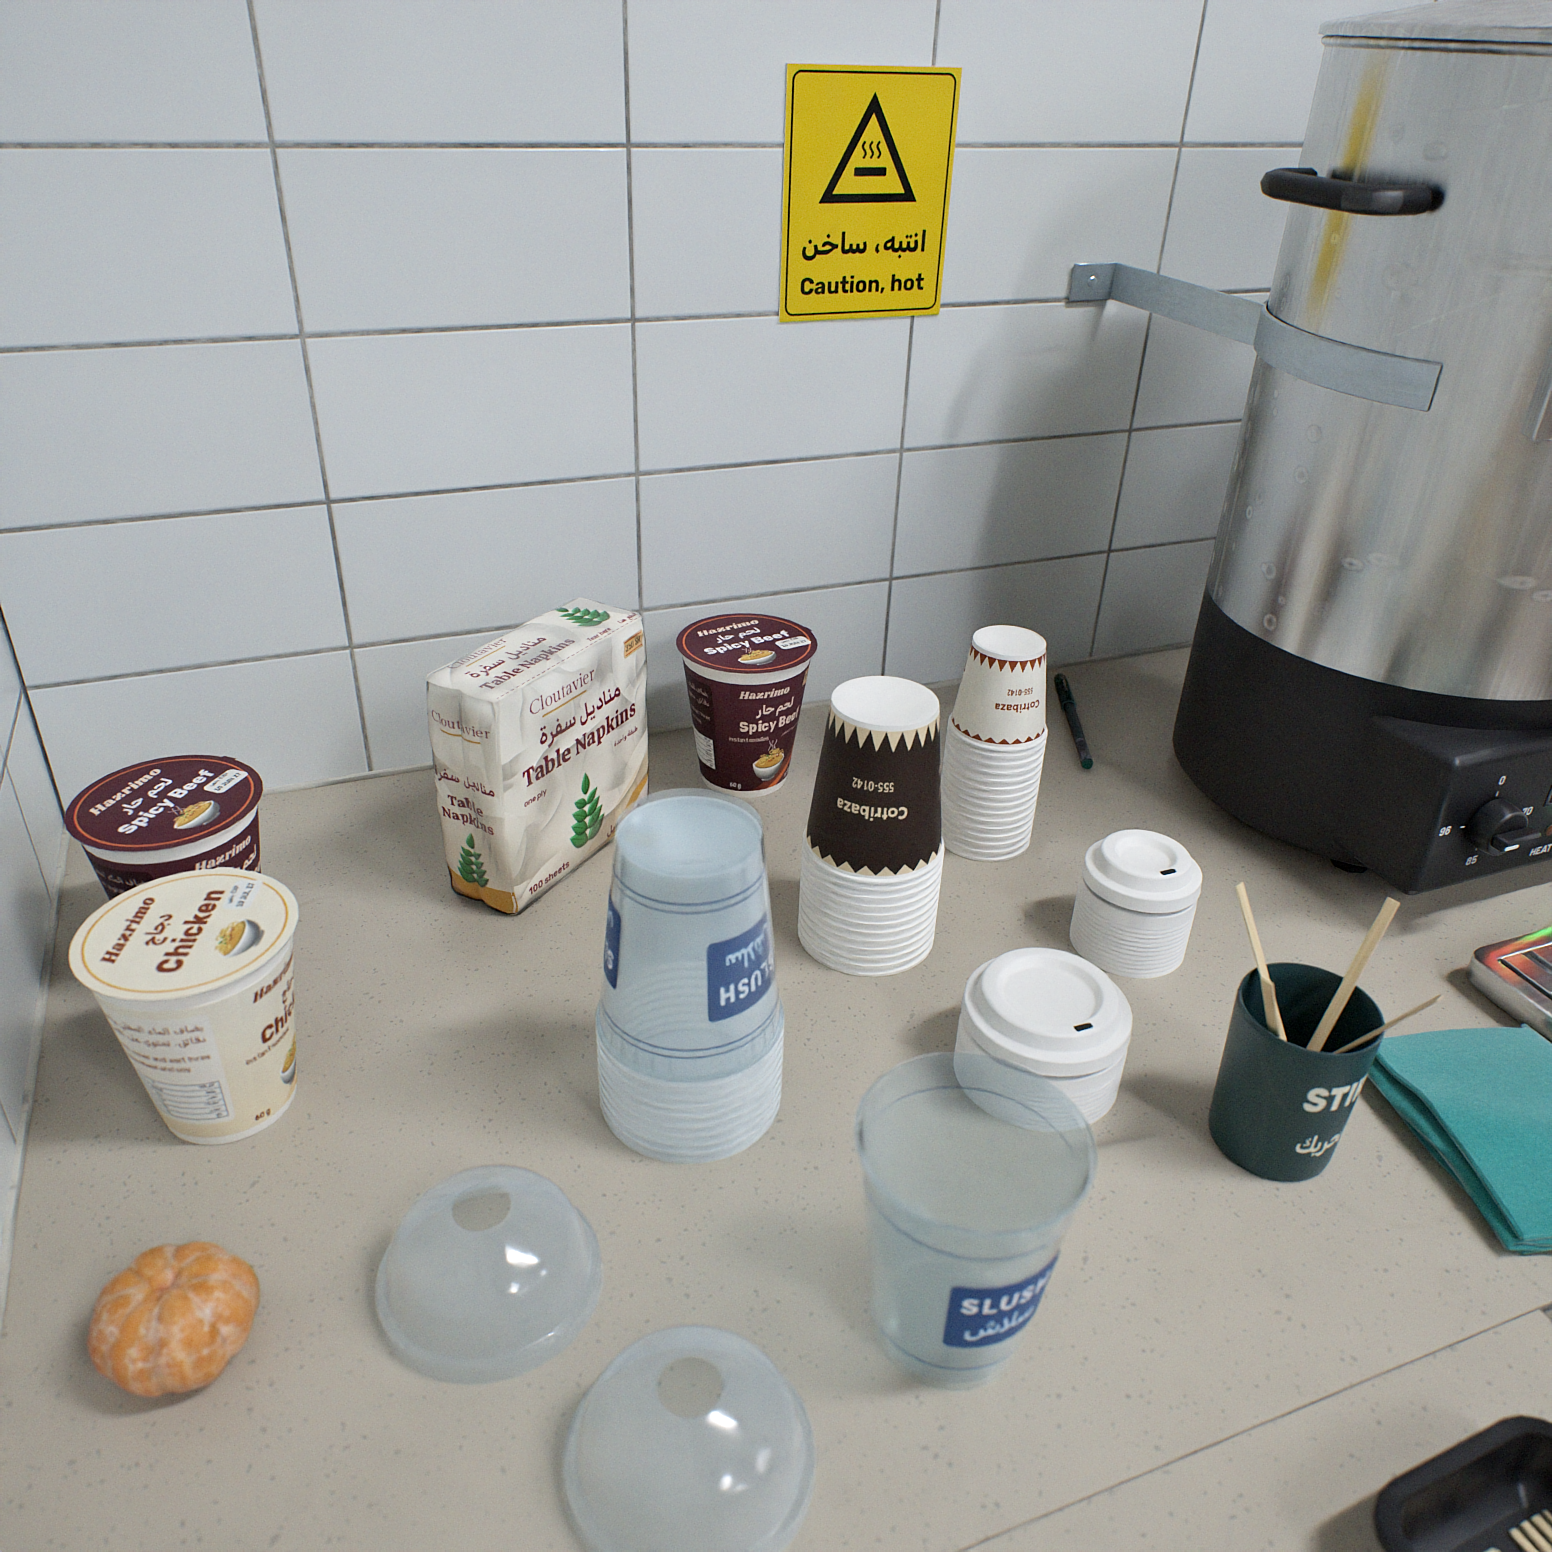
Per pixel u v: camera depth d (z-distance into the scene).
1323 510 0.730
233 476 0.761
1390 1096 0.638
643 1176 0.594
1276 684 0.789
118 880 0.642
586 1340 0.520
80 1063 0.645
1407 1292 0.552
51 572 0.750
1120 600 1.071
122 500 0.745
